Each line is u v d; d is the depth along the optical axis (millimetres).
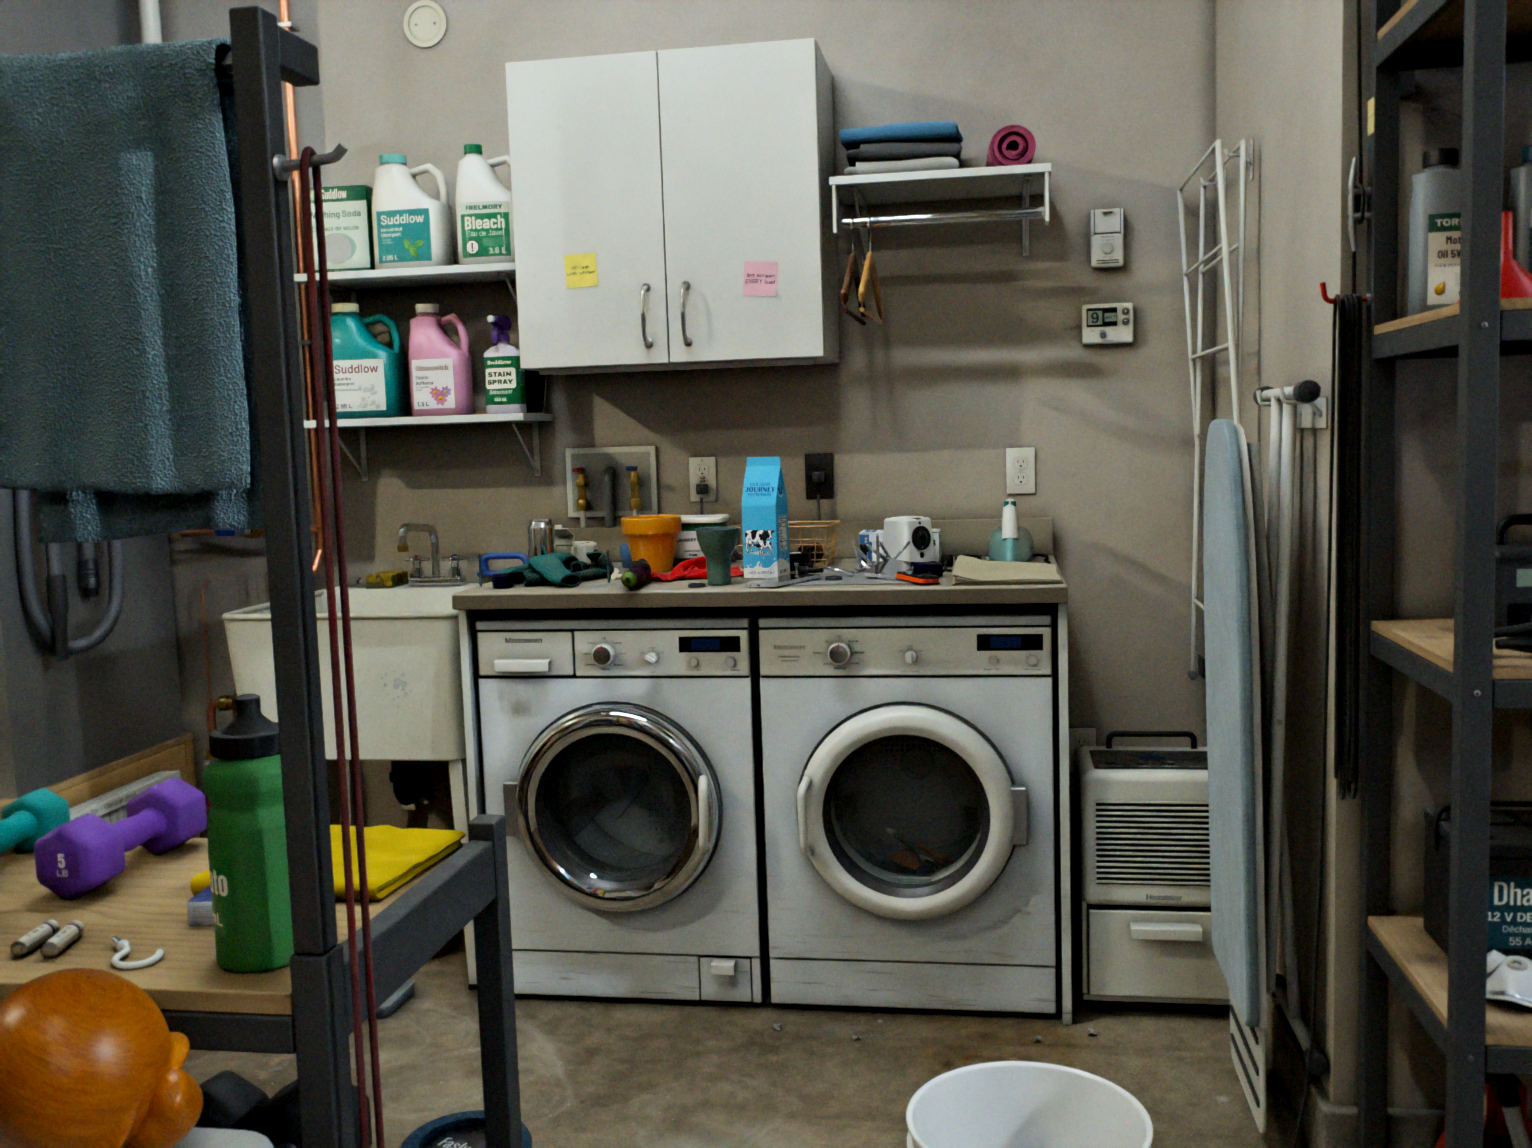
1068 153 3215
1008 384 3292
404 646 2947
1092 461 3279
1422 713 2090
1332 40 2068
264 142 950
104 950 1115
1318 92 2161
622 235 3082
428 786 3644
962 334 3297
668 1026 2817
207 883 1237
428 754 2981
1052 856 2747
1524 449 2028
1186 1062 2586
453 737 2969
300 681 988
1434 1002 1761
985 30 3217
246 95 949
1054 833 3037
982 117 3238
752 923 2864
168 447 1045
